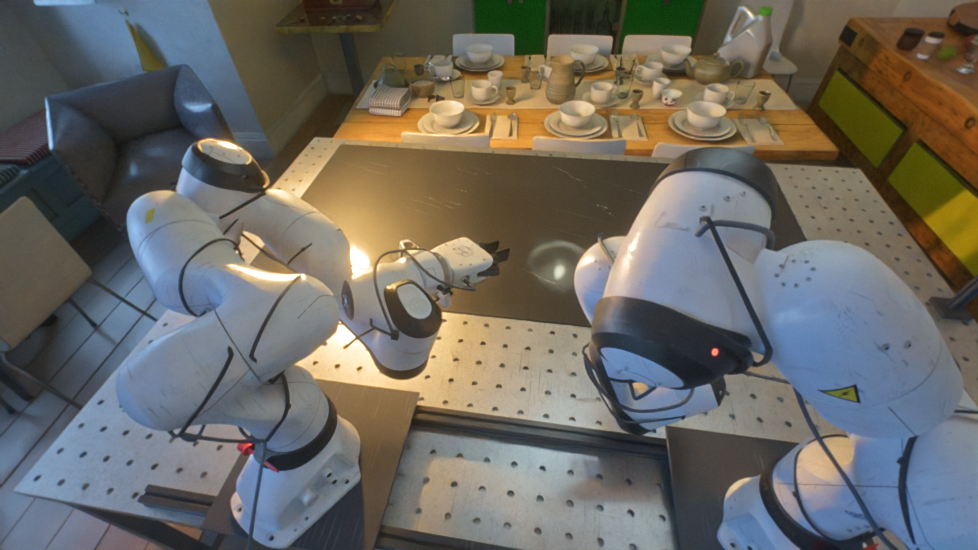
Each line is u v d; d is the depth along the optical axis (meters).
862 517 0.477
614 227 1.261
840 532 0.538
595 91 1.881
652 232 0.354
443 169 1.495
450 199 1.376
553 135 1.763
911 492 0.398
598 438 0.809
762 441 0.789
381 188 1.428
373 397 0.871
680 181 0.371
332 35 3.549
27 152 2.329
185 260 0.559
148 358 0.482
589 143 1.589
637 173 1.446
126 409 0.476
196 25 2.557
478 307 1.068
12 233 1.403
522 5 2.919
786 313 0.316
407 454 0.828
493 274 0.885
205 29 2.568
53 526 1.515
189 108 2.253
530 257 1.185
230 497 0.749
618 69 2.058
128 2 2.505
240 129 3.028
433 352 0.985
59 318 2.168
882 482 0.425
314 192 1.423
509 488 0.781
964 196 1.803
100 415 0.901
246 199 0.727
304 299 0.549
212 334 0.503
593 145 1.595
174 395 0.479
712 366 0.321
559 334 1.010
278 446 0.642
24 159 2.299
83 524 1.517
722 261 0.328
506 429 0.824
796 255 0.328
